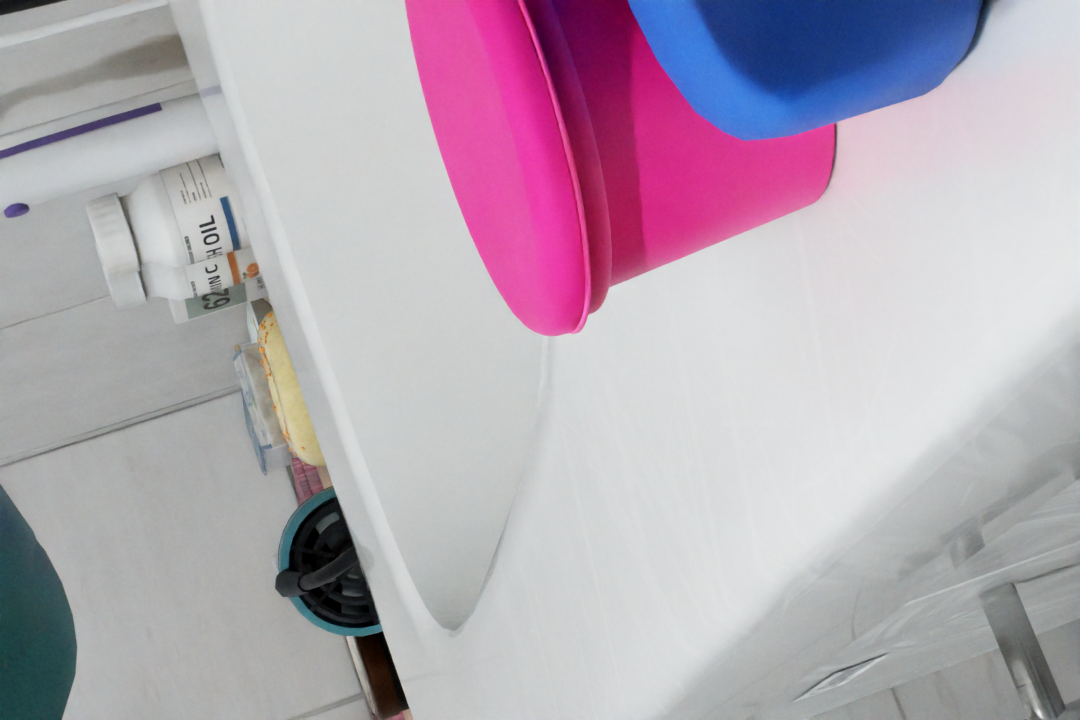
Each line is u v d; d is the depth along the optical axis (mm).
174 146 1021
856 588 285
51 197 1018
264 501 1766
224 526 1757
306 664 1731
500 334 727
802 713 764
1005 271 168
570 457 358
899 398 200
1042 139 155
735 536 272
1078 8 144
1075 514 445
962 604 560
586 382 328
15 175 1006
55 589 111
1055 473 244
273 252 756
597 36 184
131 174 1025
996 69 159
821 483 231
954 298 180
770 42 152
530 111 180
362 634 989
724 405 258
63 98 1166
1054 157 154
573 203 183
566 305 191
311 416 813
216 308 1379
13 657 106
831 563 250
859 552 249
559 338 337
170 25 1130
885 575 283
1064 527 463
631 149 186
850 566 259
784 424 237
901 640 603
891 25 152
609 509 341
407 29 746
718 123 168
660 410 289
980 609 599
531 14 182
